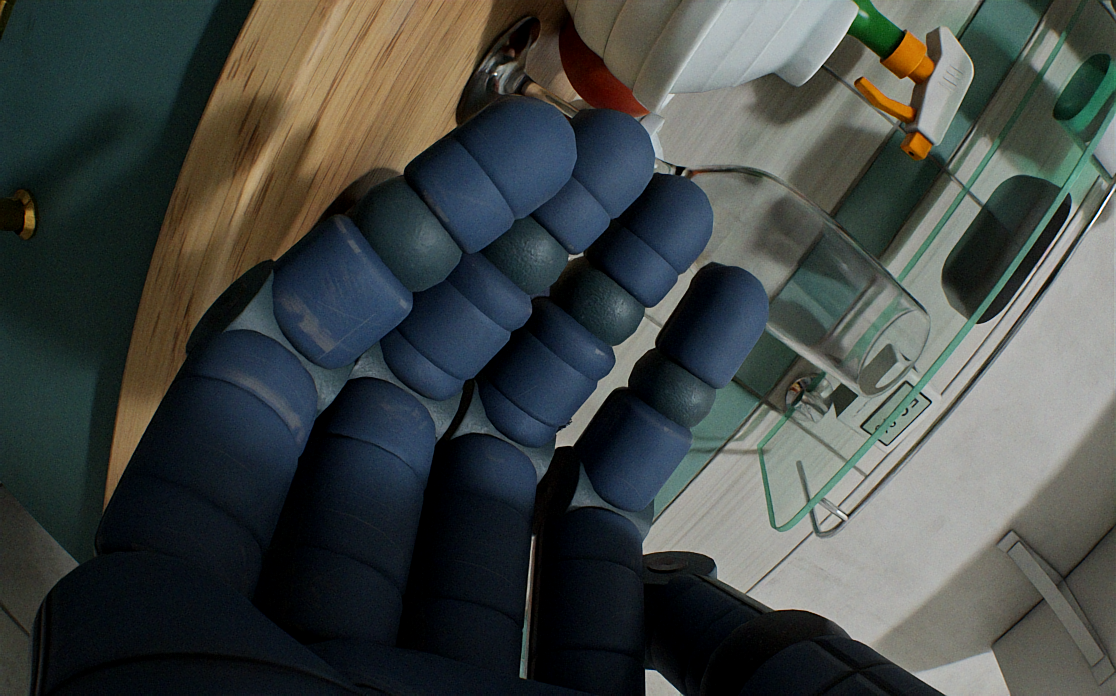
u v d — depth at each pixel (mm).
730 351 95
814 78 436
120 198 170
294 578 57
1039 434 508
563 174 64
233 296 60
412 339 77
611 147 75
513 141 60
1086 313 457
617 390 102
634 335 540
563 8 278
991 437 519
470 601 74
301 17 126
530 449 96
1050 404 495
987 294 331
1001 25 380
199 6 143
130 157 164
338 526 62
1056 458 512
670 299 523
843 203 468
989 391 505
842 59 425
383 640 59
